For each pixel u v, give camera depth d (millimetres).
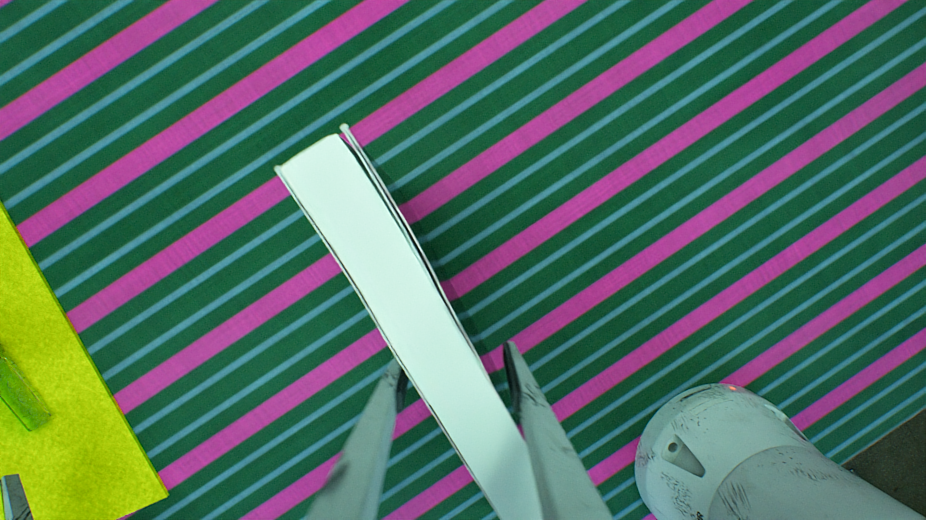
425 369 123
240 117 307
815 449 303
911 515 228
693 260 350
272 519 342
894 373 379
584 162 333
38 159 298
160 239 311
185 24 297
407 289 120
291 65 306
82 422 318
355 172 115
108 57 295
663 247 346
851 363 374
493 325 341
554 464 92
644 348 355
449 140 322
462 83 318
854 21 340
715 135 340
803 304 363
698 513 303
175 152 305
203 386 326
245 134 308
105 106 298
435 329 122
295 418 335
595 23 322
